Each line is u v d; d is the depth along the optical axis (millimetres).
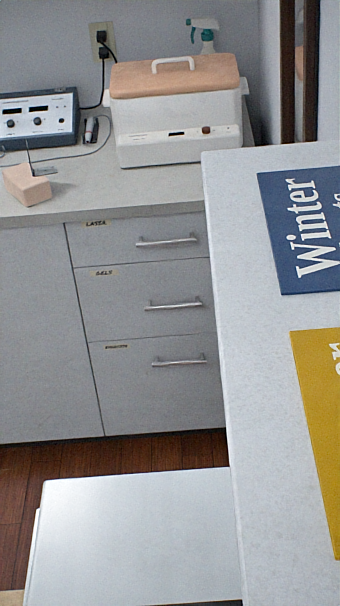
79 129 2374
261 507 419
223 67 2153
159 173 2122
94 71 2438
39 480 2493
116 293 2183
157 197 2025
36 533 941
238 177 693
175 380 2372
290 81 1669
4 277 2145
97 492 978
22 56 2407
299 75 1529
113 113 2130
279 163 707
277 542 401
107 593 868
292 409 472
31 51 2398
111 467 2510
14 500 2440
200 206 2006
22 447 2609
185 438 2579
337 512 409
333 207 637
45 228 2058
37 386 2376
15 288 2167
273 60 2035
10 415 2443
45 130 2275
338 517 406
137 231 2069
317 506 416
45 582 885
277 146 732
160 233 2074
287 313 542
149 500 962
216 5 2330
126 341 2282
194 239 2043
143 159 2134
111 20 2349
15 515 2395
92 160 2212
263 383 491
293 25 1557
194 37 2383
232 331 532
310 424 457
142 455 2538
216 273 585
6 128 2289
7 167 2222
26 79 2449
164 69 2177
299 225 620
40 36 2373
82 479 996
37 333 2259
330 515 408
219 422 2478
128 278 2155
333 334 517
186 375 2362
